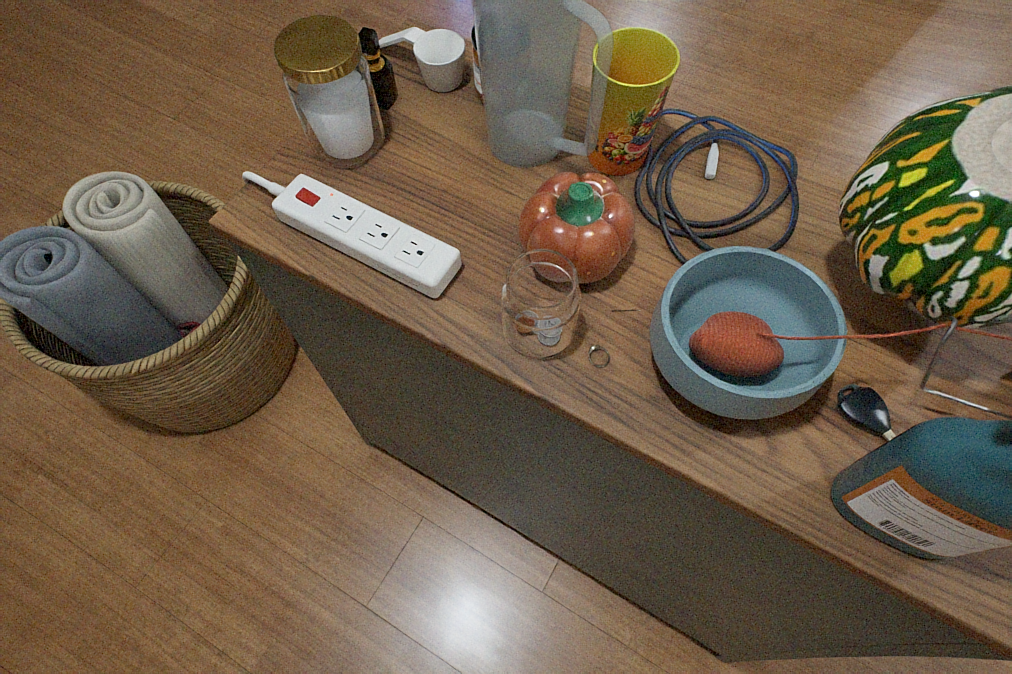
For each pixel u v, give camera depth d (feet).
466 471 3.444
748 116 5.798
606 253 1.937
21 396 4.762
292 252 2.212
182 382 3.804
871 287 1.769
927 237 1.565
